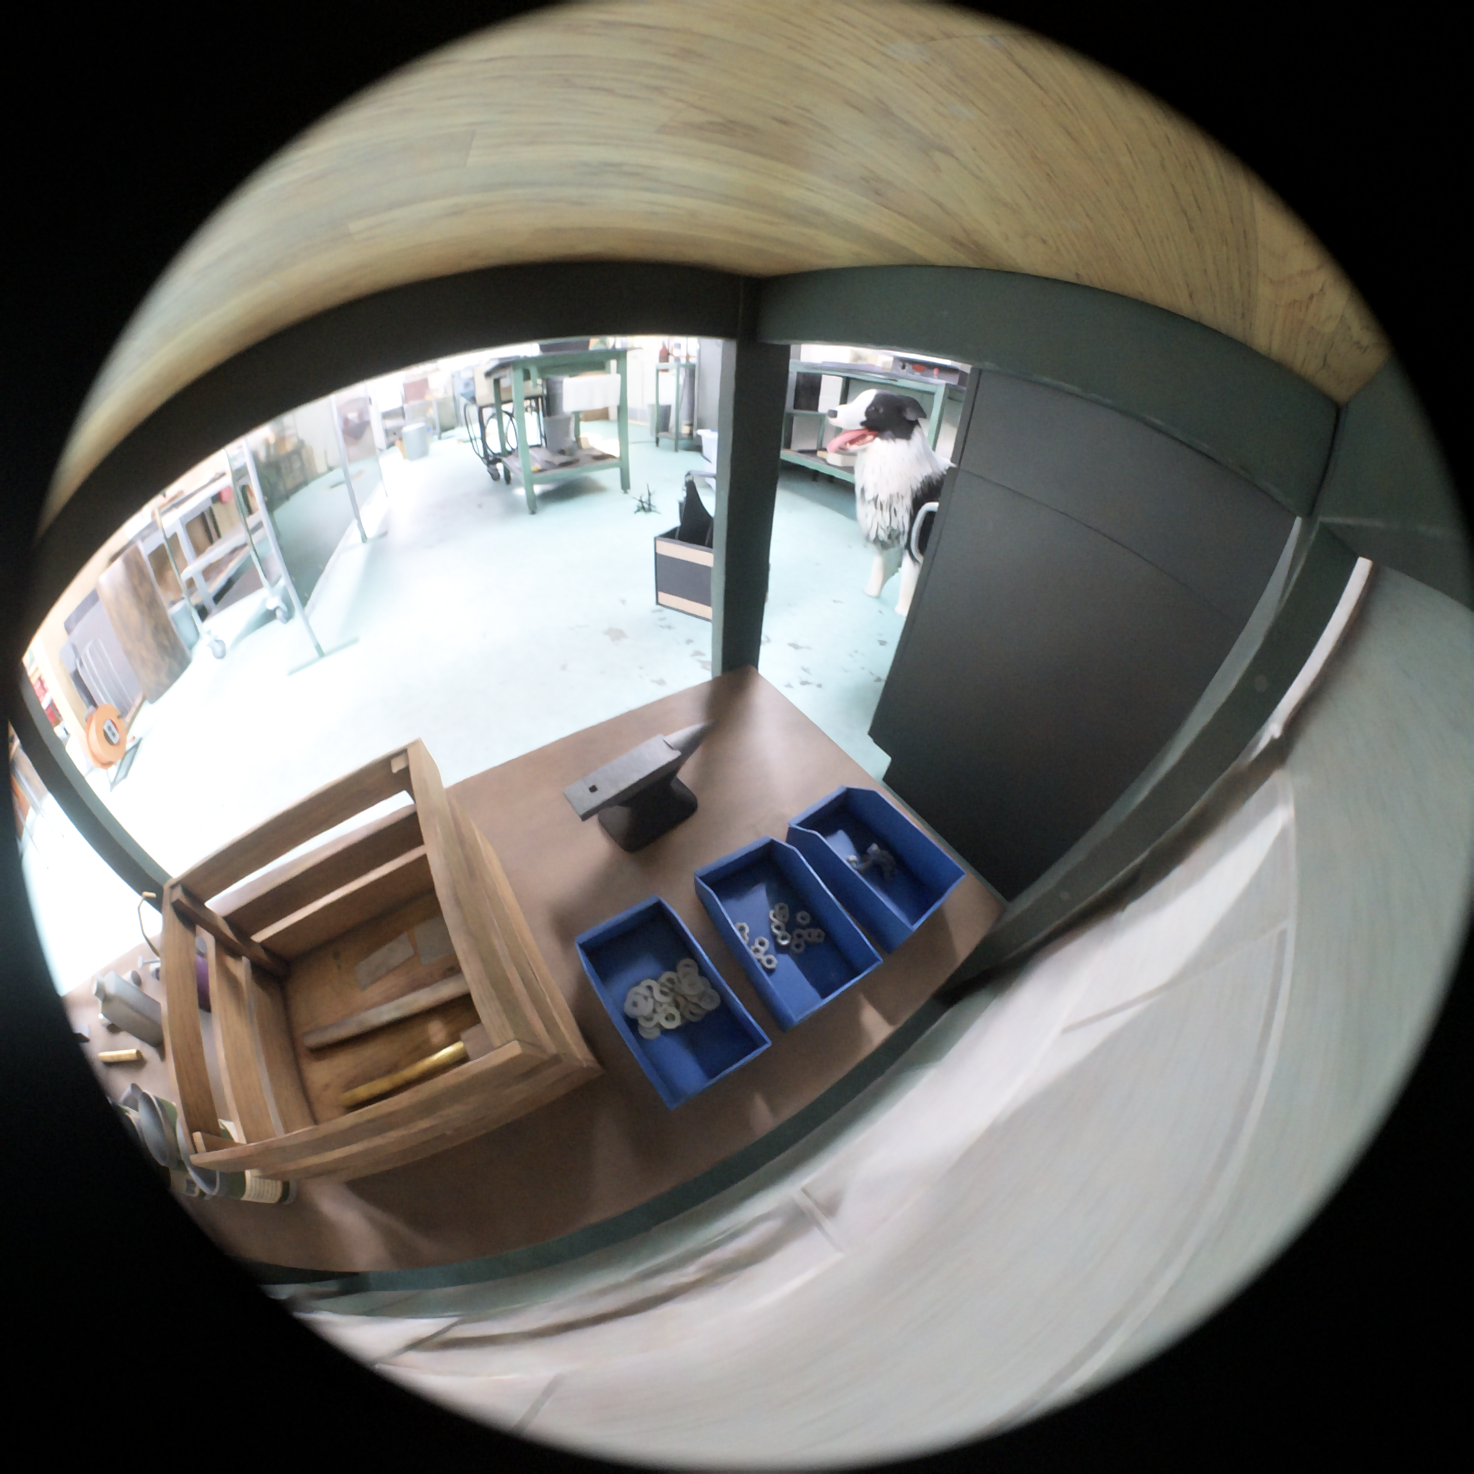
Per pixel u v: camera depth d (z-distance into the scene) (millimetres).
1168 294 93
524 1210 211
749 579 685
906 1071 446
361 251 86
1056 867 403
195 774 651
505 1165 242
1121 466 329
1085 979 258
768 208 163
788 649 1243
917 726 768
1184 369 129
